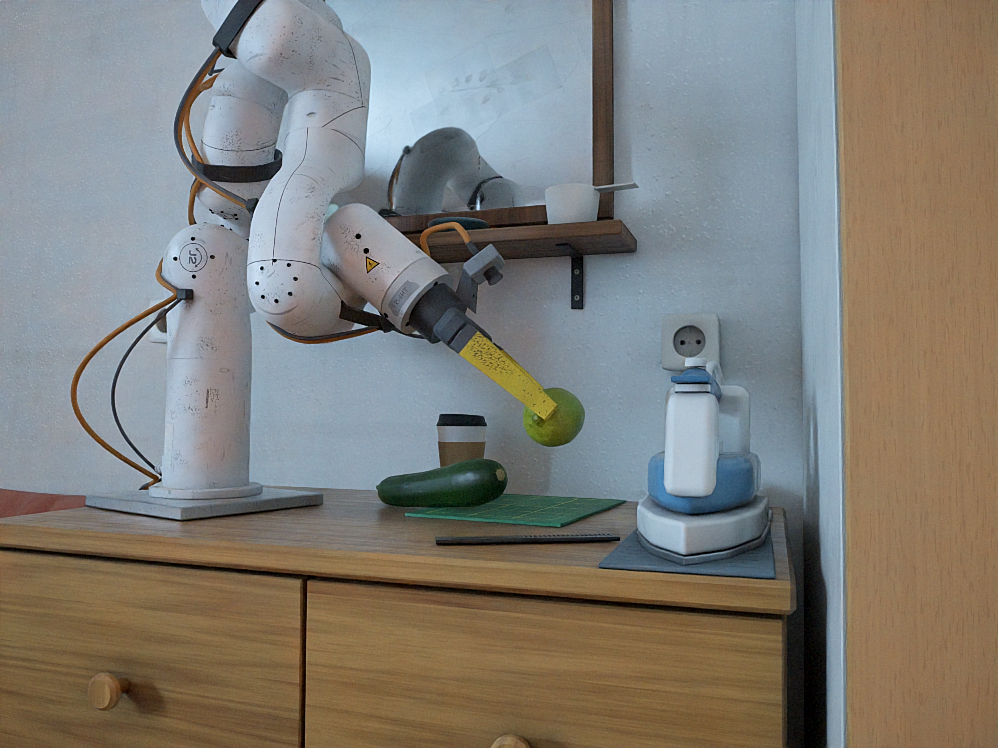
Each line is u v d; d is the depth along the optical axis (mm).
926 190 405
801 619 955
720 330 1004
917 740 392
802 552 959
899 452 403
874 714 399
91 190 1356
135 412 1299
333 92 817
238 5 781
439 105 1136
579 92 1069
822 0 499
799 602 957
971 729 385
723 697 543
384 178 1158
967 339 395
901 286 406
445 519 832
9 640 756
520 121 1094
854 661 404
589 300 1062
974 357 394
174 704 689
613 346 1048
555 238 964
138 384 1300
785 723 547
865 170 415
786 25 998
